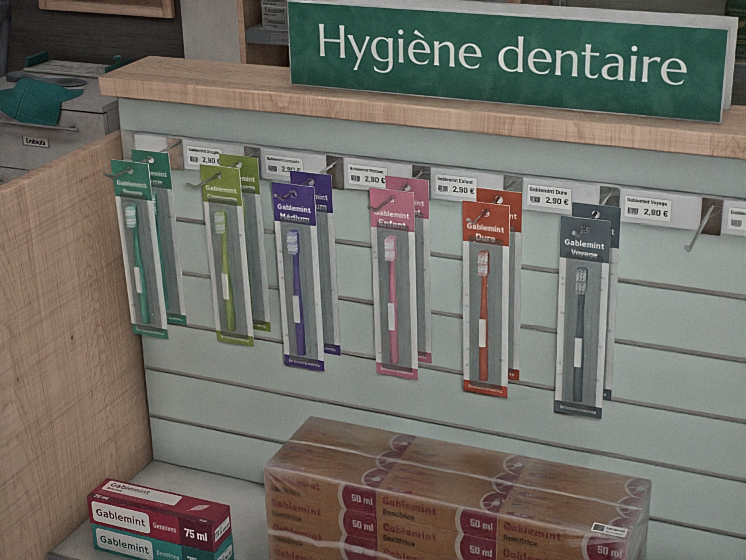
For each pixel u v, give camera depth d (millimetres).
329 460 1480
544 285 1474
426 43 1421
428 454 1488
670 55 1319
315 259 1443
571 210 1416
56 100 3668
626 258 1422
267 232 1604
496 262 1370
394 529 1432
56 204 1533
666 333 1437
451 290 1525
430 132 1459
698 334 1422
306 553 1495
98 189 1609
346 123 1497
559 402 1400
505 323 1397
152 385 1769
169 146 1580
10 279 1472
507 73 1396
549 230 1446
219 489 1748
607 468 1532
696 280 1399
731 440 1454
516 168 1434
